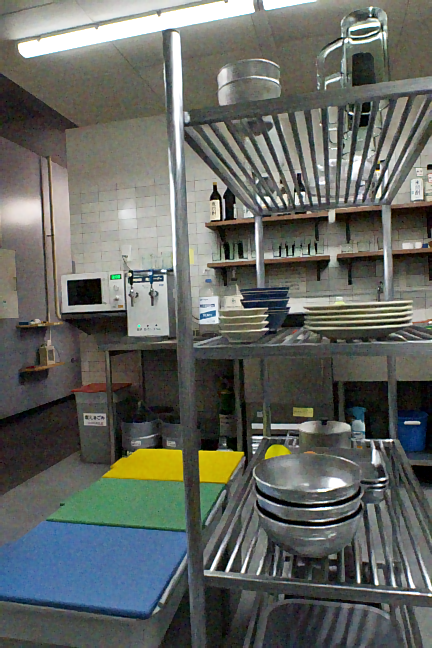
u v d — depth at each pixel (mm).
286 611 1160
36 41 2368
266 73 853
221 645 1392
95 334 3620
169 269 3101
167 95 780
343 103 748
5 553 1059
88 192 3585
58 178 5721
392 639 1057
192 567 802
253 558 1966
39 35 2366
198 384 3439
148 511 1254
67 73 2763
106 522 1199
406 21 2382
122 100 3160
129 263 3529
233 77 856
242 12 2165
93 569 979
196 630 804
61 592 901
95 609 853
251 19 2319
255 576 816
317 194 1421
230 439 3210
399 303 779
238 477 1634
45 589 912
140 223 3495
